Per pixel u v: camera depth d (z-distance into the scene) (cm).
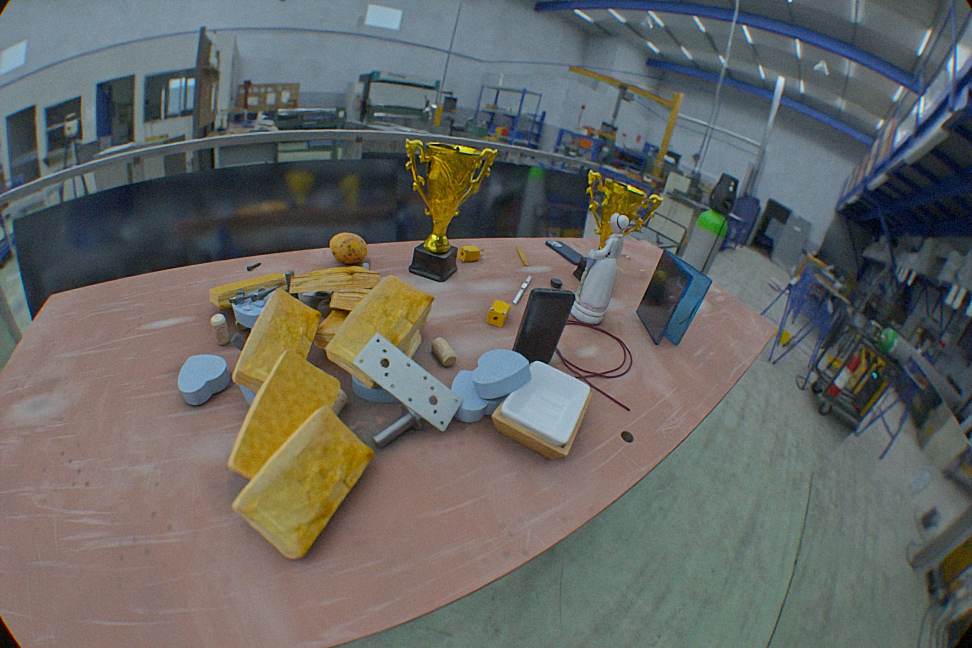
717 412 182.1
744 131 1059.3
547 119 847.3
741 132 1072.2
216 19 424.7
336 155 557.4
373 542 25.6
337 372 42.5
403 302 41.7
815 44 336.7
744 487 131.8
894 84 242.5
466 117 1068.9
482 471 35.3
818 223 748.5
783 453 155.6
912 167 184.0
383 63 789.8
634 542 105.6
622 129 979.6
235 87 557.3
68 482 13.7
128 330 34.7
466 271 75.5
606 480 36.7
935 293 216.6
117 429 22.6
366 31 695.6
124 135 382.4
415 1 704.8
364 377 37.3
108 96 254.9
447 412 38.2
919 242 310.9
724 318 90.0
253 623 15.2
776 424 180.2
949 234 178.5
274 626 15.8
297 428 28.7
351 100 732.0
